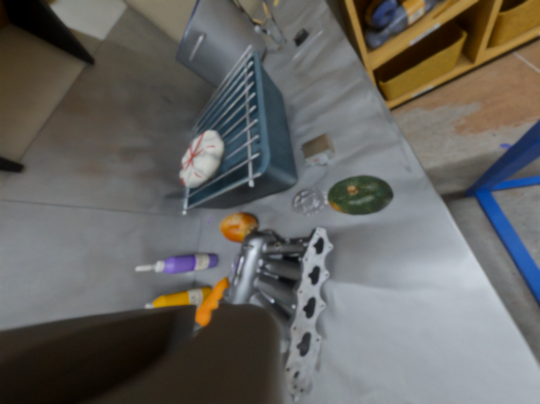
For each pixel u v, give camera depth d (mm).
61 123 394
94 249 363
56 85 416
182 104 690
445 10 592
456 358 134
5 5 364
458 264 145
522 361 114
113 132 468
